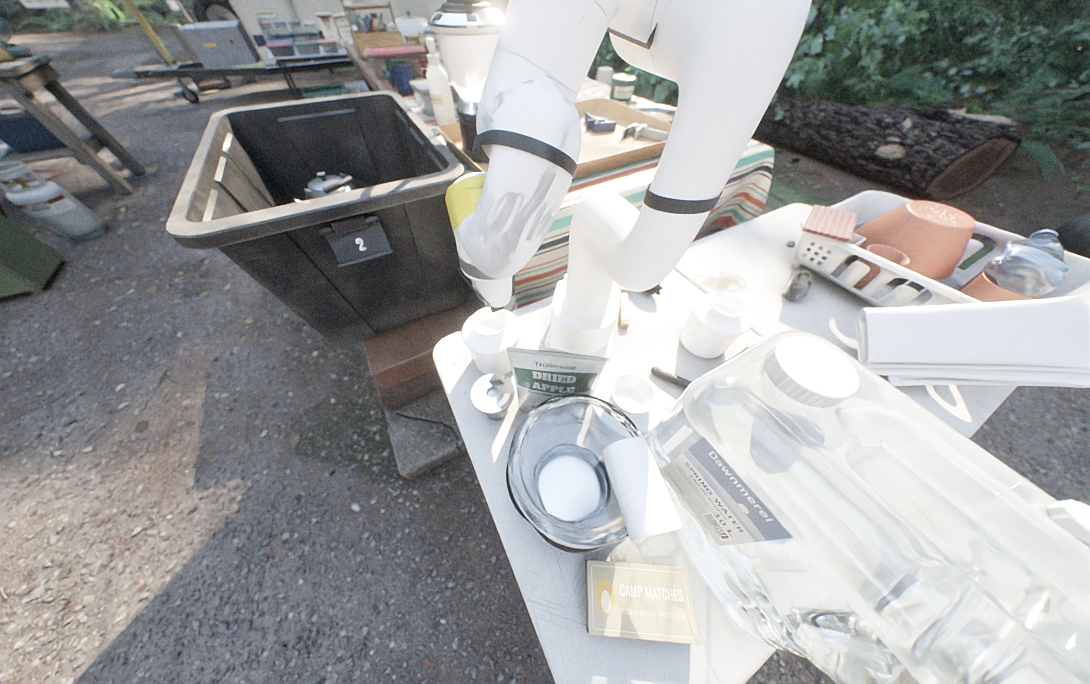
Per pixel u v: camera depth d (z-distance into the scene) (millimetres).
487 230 269
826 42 2840
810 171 2833
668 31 219
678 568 349
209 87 4447
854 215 662
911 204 640
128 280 1830
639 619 321
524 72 232
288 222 484
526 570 365
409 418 1210
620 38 267
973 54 3581
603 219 360
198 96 4078
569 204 655
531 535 388
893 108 2581
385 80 1349
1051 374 430
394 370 773
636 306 649
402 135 942
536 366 383
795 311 643
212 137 689
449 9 583
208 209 541
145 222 2234
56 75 2208
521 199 253
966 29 3192
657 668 315
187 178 557
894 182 2599
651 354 570
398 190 534
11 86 1921
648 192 270
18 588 933
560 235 689
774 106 3125
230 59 3813
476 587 944
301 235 548
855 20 2811
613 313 533
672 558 374
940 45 3570
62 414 1289
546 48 223
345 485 1123
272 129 860
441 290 808
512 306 703
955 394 521
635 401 411
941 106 2446
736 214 1031
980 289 562
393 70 1149
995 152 2261
